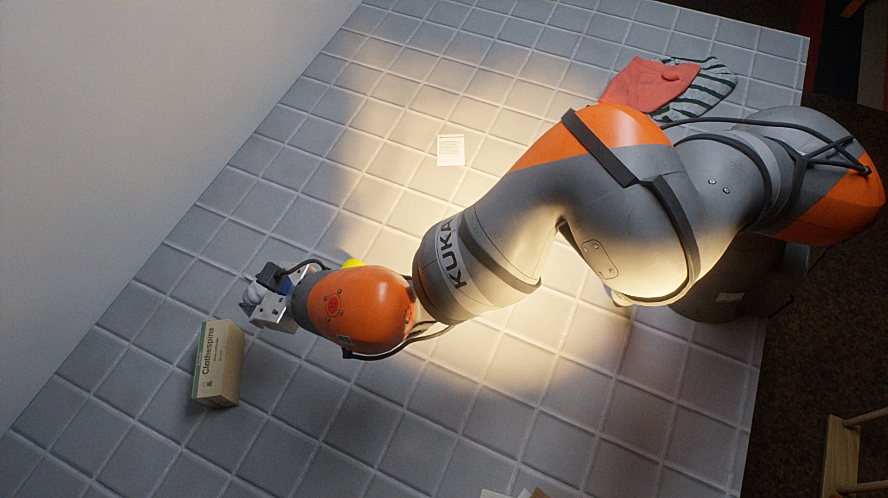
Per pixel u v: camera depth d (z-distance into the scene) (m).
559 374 1.013
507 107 1.378
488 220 0.592
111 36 0.914
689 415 0.965
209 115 1.198
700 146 0.631
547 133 0.580
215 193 1.267
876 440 1.576
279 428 0.979
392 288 0.692
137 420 0.995
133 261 1.139
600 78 1.422
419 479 0.926
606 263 0.535
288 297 0.808
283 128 1.368
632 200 0.506
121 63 0.950
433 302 0.649
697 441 0.942
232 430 0.980
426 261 0.630
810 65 2.404
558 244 1.161
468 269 0.598
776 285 0.974
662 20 1.537
